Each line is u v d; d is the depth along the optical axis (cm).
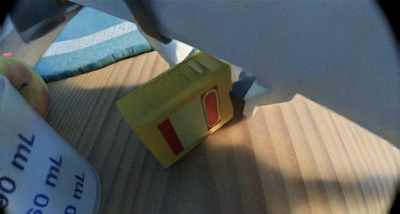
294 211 7.2
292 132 9.3
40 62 18.2
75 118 12.8
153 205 8.3
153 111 6.6
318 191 7.4
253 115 9.7
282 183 7.9
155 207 8.3
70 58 17.1
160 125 7.0
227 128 10.1
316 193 7.4
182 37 5.5
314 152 8.4
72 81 15.8
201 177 8.7
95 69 16.0
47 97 12.3
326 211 6.9
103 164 10.1
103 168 9.9
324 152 8.3
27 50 23.7
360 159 7.8
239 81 8.7
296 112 9.9
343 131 8.8
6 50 27.4
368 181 7.1
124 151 10.4
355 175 7.4
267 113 10.2
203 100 7.8
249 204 7.7
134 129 6.4
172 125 7.5
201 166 9.1
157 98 7.0
